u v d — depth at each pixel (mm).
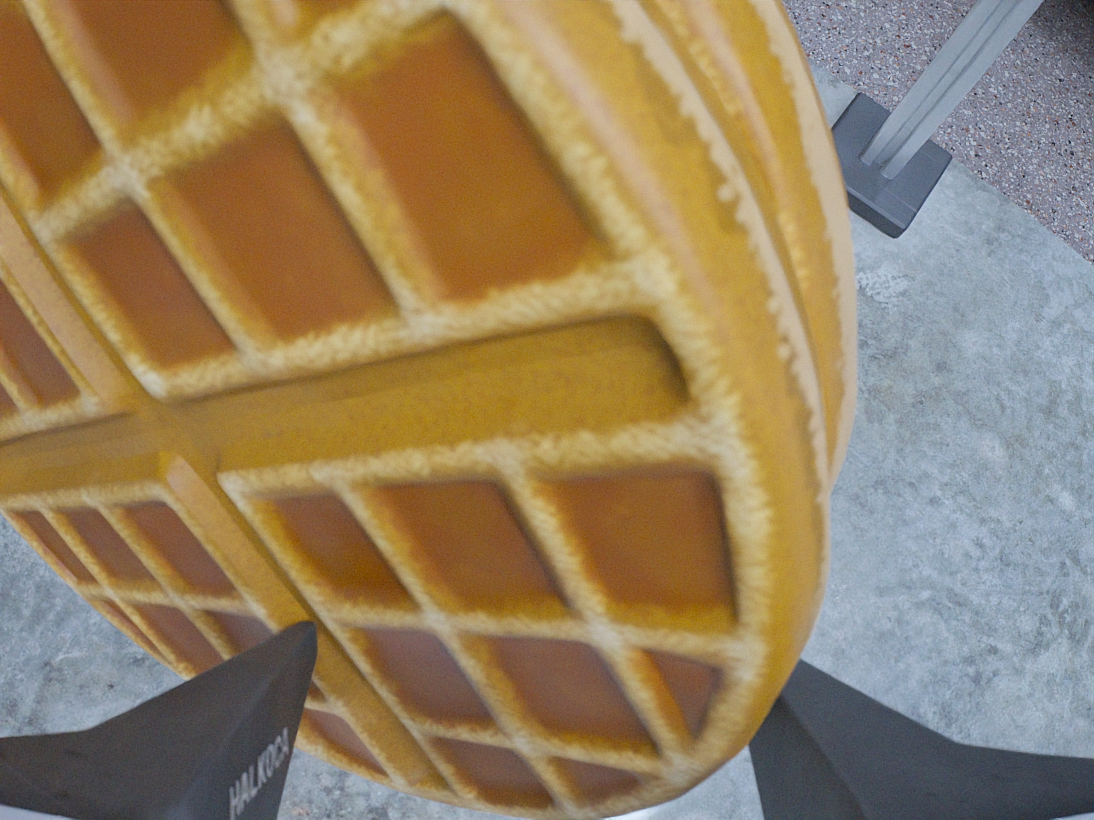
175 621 161
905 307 404
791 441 71
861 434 380
